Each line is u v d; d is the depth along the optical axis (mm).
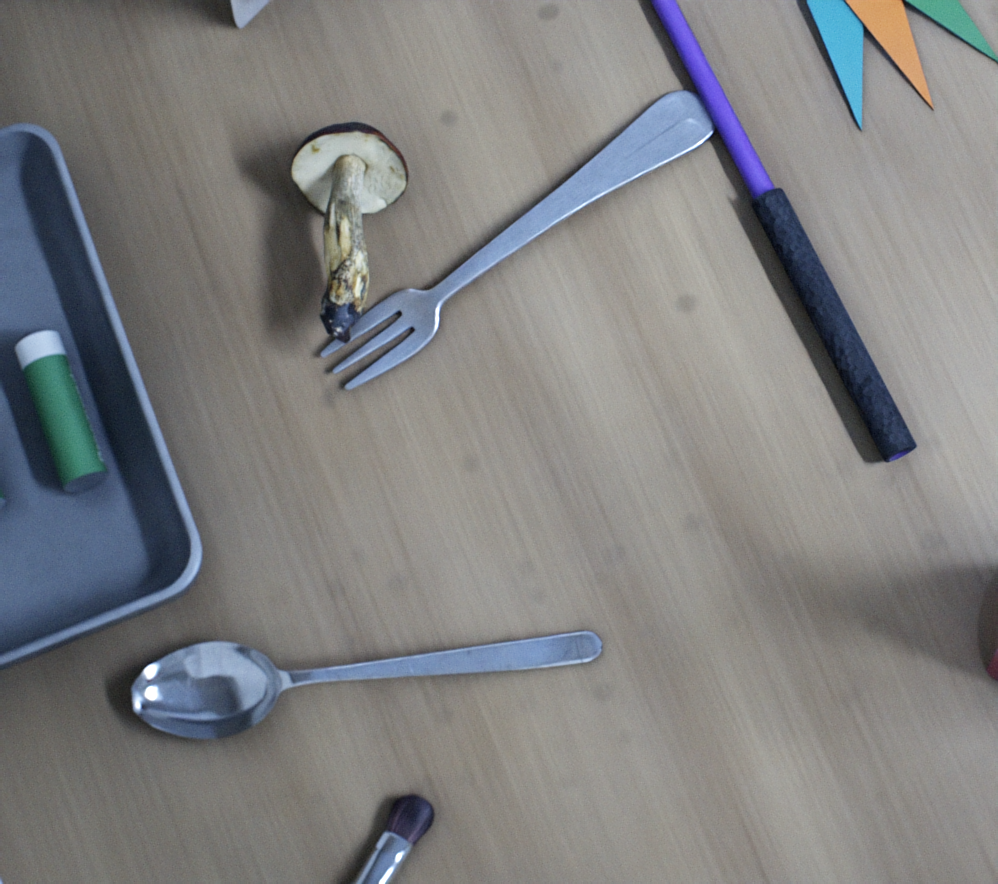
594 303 809
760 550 787
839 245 815
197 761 766
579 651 775
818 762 768
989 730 771
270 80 831
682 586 783
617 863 759
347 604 781
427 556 786
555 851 759
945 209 819
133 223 817
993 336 807
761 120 828
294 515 789
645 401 800
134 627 778
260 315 808
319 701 772
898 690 774
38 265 809
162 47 834
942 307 810
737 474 794
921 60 834
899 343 806
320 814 762
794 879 757
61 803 762
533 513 790
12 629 775
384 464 794
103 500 787
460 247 815
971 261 814
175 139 825
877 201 820
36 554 782
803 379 803
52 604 777
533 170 822
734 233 816
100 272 789
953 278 812
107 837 759
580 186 815
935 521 790
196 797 763
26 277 808
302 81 831
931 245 816
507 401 800
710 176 822
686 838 761
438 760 767
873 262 814
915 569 785
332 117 827
